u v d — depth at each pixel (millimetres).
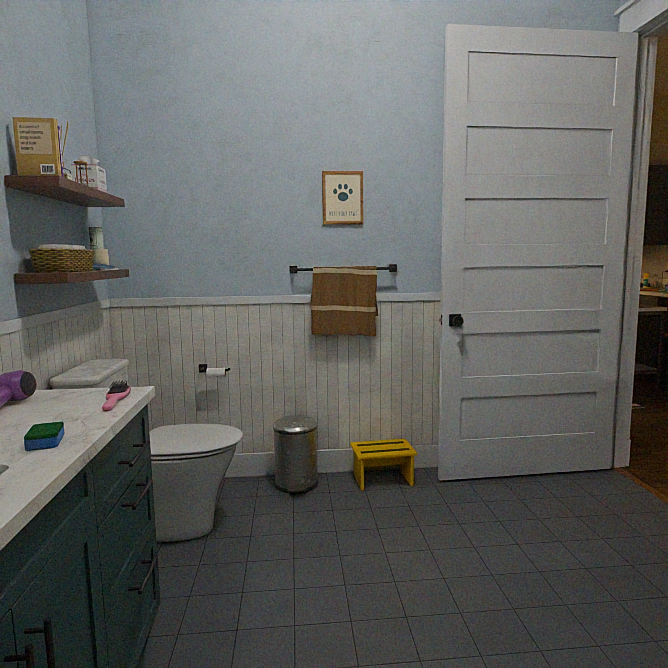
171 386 2886
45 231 2094
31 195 1988
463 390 2813
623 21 2762
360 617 1800
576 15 2814
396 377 3001
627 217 2845
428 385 3026
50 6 2188
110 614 1278
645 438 3527
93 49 2615
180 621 1792
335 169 2808
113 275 2339
